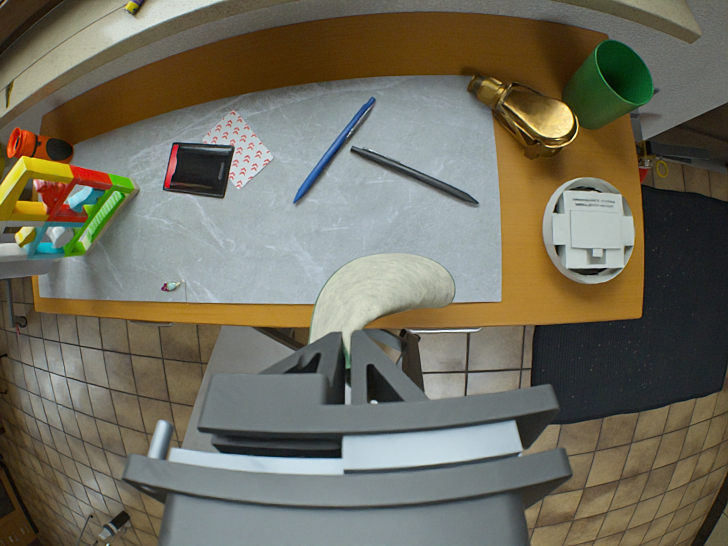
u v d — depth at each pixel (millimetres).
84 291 421
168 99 383
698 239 967
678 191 972
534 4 284
